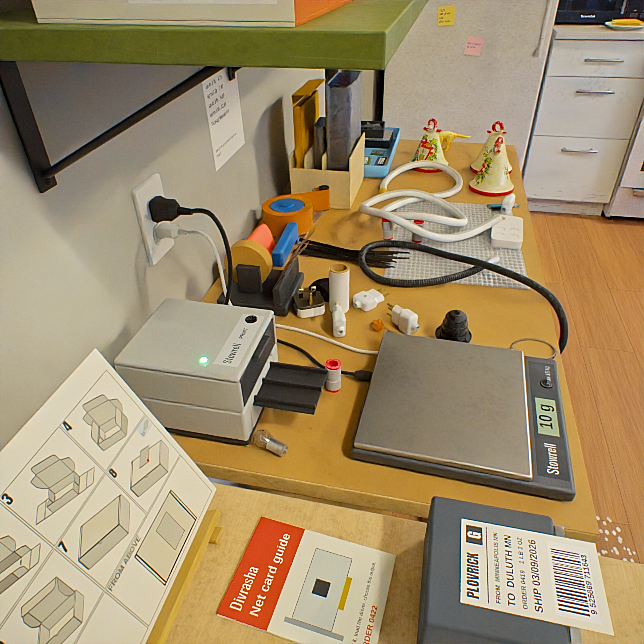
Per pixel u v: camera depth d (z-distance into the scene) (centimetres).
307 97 120.4
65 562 40.6
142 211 69.5
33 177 50.9
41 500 40.2
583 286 230.5
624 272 239.4
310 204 109.8
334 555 52.2
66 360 58.8
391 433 61.4
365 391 71.6
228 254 74.0
